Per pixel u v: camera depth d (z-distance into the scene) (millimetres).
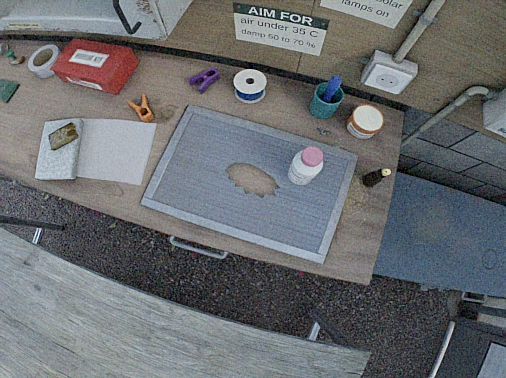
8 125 755
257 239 667
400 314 1459
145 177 716
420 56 545
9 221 1103
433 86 623
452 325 1420
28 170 719
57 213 1588
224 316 1463
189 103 766
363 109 702
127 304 775
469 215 1109
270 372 730
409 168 1383
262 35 641
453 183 1379
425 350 1396
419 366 1370
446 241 1083
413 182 1144
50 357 718
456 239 1084
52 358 718
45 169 688
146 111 754
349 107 767
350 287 1502
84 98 773
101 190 707
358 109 702
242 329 763
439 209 1116
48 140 709
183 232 684
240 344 752
